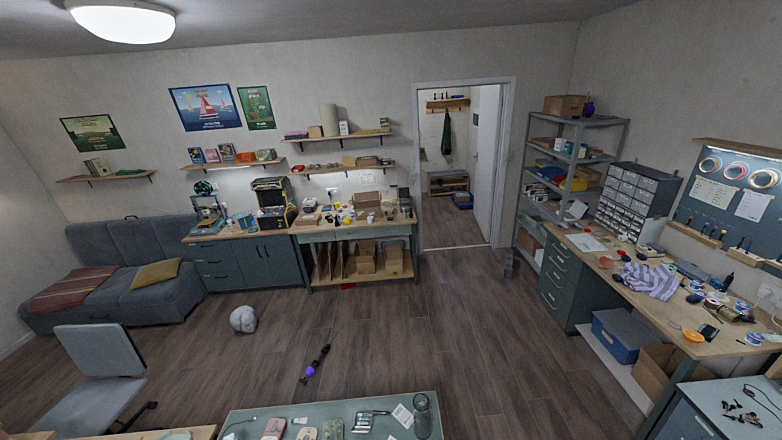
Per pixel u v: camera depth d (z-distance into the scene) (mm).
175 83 2608
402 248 3263
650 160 1992
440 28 2456
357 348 2398
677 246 1851
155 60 2518
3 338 2569
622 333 1939
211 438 1206
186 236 2844
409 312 2731
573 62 2709
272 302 2992
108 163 2899
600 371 2075
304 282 3145
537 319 2550
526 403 1909
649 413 1654
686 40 1692
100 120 2710
